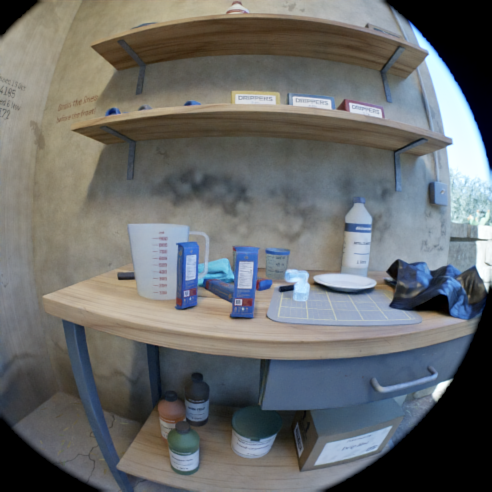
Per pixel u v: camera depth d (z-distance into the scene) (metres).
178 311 0.414
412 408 0.780
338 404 0.314
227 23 0.580
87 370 0.442
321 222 0.751
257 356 0.324
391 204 0.698
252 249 0.386
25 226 0.931
